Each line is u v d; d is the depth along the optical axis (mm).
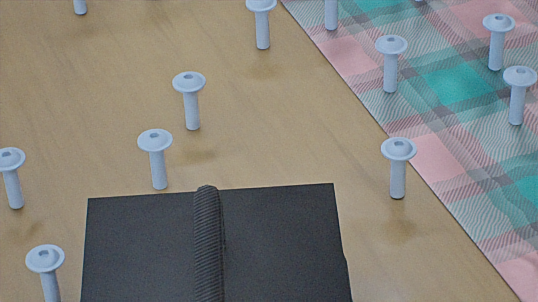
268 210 400
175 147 480
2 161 442
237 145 480
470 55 516
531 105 491
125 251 388
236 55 522
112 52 526
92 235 394
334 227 393
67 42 532
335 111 493
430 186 458
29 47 531
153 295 374
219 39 531
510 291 420
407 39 525
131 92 506
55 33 537
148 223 397
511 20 495
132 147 481
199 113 495
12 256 440
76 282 429
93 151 480
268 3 510
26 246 443
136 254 387
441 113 489
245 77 511
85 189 464
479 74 506
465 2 544
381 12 540
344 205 453
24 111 499
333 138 481
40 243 444
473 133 479
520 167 464
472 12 538
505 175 461
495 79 503
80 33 537
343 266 380
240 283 377
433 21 534
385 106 493
